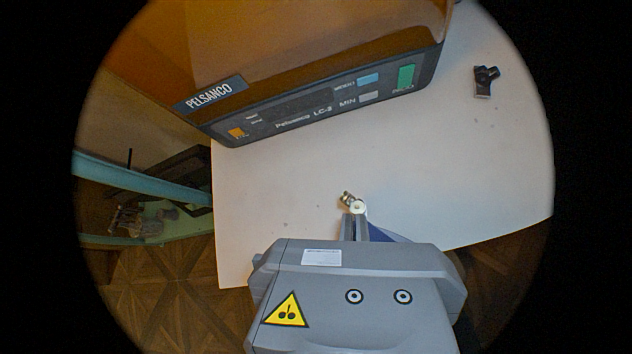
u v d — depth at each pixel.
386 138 0.264
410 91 0.259
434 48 0.196
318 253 0.113
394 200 0.243
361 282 0.096
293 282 0.100
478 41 0.261
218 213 0.303
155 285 1.153
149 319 1.109
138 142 0.956
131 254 1.266
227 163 0.321
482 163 0.226
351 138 0.277
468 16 0.275
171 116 0.849
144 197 0.854
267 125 0.274
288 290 0.095
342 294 0.091
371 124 0.274
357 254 0.110
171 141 1.016
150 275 1.181
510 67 0.240
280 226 0.273
